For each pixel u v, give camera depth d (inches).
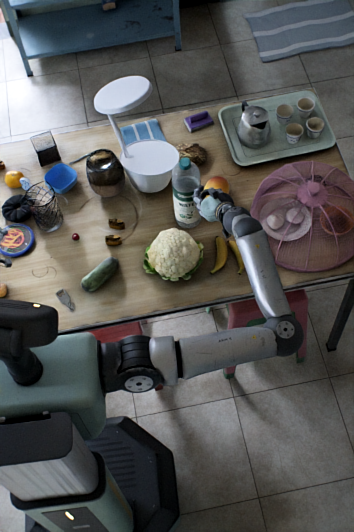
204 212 72.36
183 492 98.69
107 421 95.70
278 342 60.20
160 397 106.19
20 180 88.96
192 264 81.21
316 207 79.84
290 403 104.80
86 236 86.89
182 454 101.51
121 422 94.84
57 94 140.45
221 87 139.47
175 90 139.59
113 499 69.23
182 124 95.87
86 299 82.22
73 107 138.39
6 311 51.12
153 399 106.07
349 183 86.30
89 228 87.50
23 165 93.30
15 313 50.87
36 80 142.78
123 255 85.20
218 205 70.90
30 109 138.62
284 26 147.53
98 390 56.75
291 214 79.76
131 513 85.69
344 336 110.12
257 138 90.86
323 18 148.19
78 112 137.63
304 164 83.91
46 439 52.39
